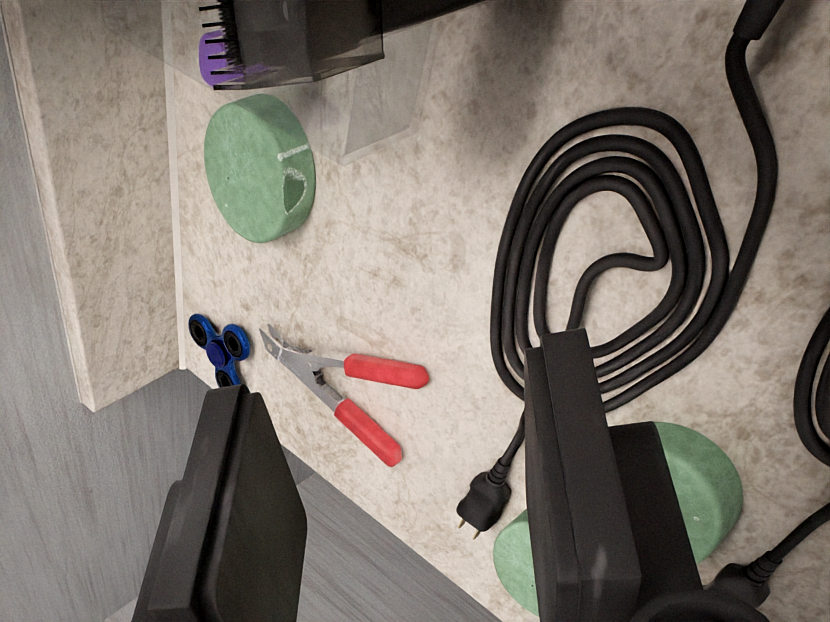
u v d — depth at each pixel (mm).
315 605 927
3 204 452
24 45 383
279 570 102
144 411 684
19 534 668
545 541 77
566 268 336
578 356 81
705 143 270
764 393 304
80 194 463
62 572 757
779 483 321
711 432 330
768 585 352
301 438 576
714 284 289
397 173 374
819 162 249
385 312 434
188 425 750
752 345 297
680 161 279
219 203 451
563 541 68
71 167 447
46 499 664
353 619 920
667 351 318
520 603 457
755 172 264
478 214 353
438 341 417
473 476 458
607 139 288
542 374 83
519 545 428
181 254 553
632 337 326
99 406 604
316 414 543
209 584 78
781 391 299
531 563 429
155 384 670
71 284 504
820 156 248
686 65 261
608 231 313
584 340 83
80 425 632
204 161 439
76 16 392
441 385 435
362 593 944
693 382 323
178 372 683
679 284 299
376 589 949
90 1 392
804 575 336
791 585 344
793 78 242
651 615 63
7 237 468
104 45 413
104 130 446
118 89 436
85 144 443
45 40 388
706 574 374
